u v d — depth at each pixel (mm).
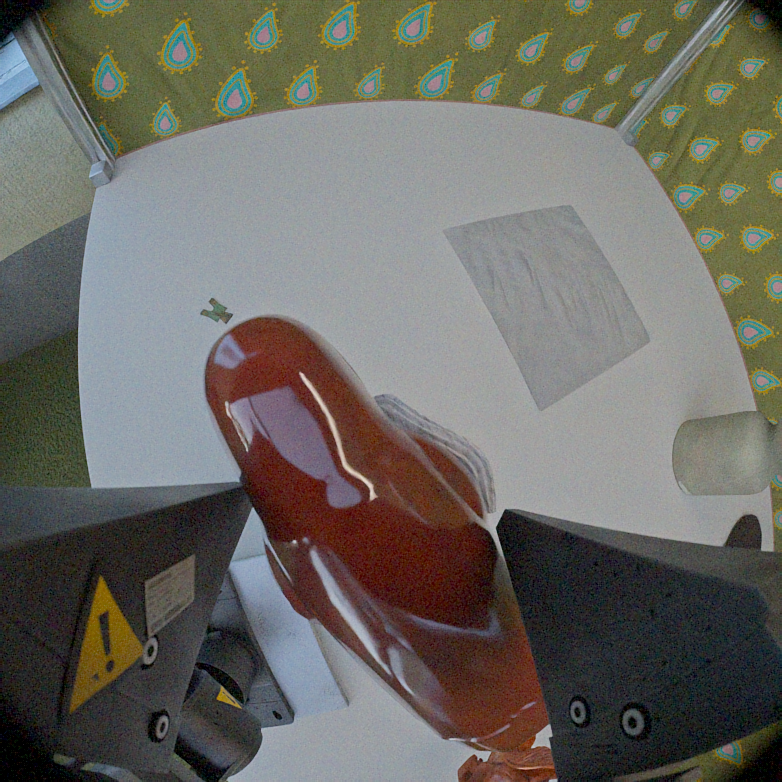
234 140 377
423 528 88
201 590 64
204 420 299
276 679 242
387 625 82
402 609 82
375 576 82
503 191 428
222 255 338
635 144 553
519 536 95
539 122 500
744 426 281
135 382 292
